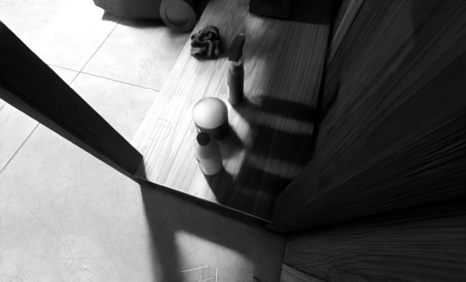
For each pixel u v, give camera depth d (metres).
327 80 0.787
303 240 0.560
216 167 0.611
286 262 0.668
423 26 0.290
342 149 0.224
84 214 0.828
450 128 0.106
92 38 1.285
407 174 0.156
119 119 1.015
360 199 0.229
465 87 0.098
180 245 0.761
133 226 0.799
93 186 0.876
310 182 0.311
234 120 0.746
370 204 0.233
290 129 0.719
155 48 1.217
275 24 0.954
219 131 0.663
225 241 0.759
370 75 0.417
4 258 0.774
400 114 0.141
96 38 1.283
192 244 0.761
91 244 0.779
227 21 0.982
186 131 0.737
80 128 0.437
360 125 0.197
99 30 1.315
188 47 0.920
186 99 0.798
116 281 0.723
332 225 0.410
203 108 0.655
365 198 0.222
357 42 0.561
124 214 0.820
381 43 0.407
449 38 0.116
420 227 0.210
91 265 0.749
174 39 1.241
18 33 1.346
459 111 0.098
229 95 0.729
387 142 0.147
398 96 0.149
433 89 0.118
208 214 0.803
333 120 0.575
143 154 0.708
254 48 0.896
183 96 0.805
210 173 0.638
